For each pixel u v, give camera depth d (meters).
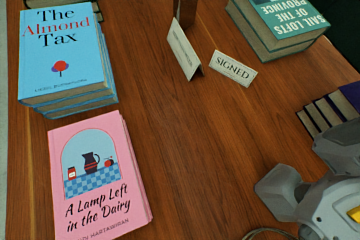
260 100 0.434
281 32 0.410
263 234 0.322
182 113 0.410
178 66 0.463
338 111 0.326
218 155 0.375
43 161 0.354
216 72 0.461
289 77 0.465
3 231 0.926
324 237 0.200
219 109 0.419
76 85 0.322
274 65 0.479
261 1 0.451
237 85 0.448
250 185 0.354
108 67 0.412
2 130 1.131
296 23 0.424
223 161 0.371
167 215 0.327
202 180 0.354
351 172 0.192
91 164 0.305
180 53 0.451
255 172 0.365
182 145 0.380
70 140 0.320
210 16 0.544
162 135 0.387
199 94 0.432
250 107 0.425
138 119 0.399
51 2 0.427
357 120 0.173
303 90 0.451
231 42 0.505
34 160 0.354
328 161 0.218
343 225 0.194
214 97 0.431
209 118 0.408
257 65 0.476
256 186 0.343
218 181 0.354
